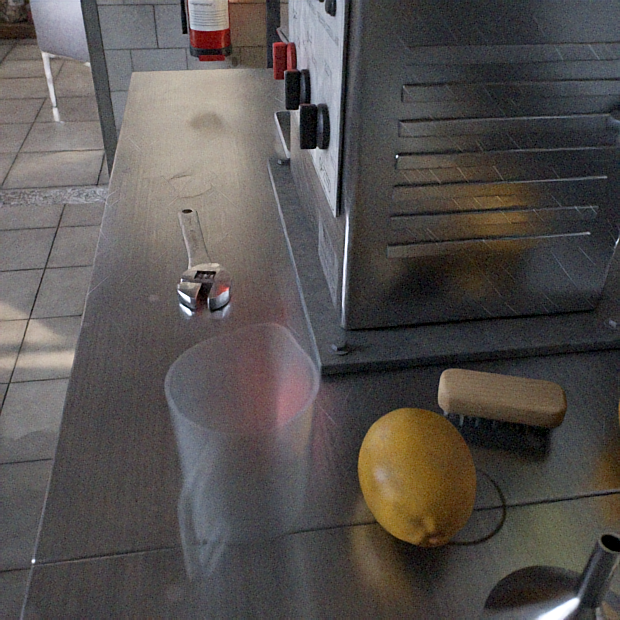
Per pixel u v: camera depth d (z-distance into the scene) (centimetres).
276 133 102.6
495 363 58.9
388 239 55.0
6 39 481.8
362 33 45.3
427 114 49.3
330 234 61.1
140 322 62.7
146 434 51.1
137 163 92.4
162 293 66.7
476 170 52.6
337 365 56.6
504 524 45.1
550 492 47.4
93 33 238.9
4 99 376.5
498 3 45.5
